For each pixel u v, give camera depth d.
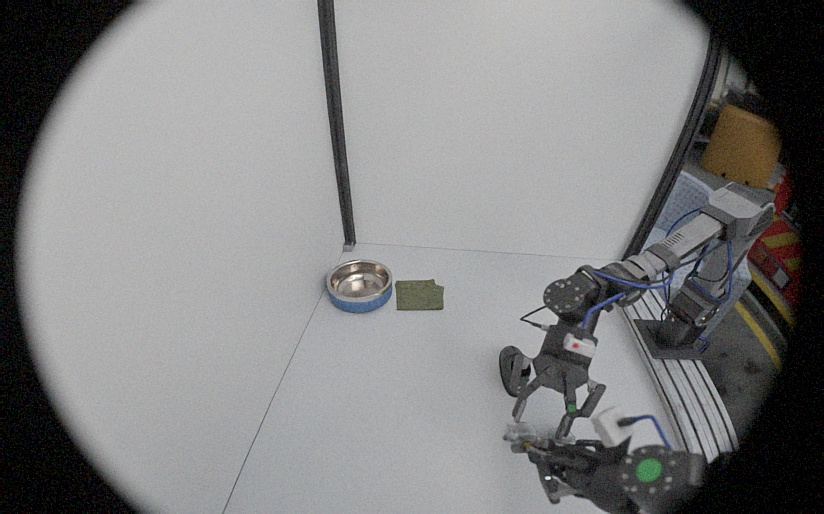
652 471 0.250
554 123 0.831
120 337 0.307
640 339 0.767
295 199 0.708
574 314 0.462
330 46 0.744
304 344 0.787
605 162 0.879
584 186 0.931
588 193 0.943
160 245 0.356
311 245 0.823
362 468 0.558
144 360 0.339
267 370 0.640
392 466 0.562
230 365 0.512
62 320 0.242
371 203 1.045
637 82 0.738
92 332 0.273
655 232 1.777
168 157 0.353
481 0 0.674
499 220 1.035
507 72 0.767
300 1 0.606
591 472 0.352
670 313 0.708
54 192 0.227
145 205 0.329
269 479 0.534
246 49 0.466
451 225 1.065
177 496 0.376
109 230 0.288
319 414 0.642
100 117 0.260
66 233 0.243
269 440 0.593
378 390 0.690
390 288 0.882
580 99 0.785
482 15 0.694
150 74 0.307
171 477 0.370
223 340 0.491
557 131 0.843
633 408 0.646
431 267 1.041
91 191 0.264
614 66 0.724
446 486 0.534
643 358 0.744
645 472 0.254
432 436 0.610
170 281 0.376
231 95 0.451
